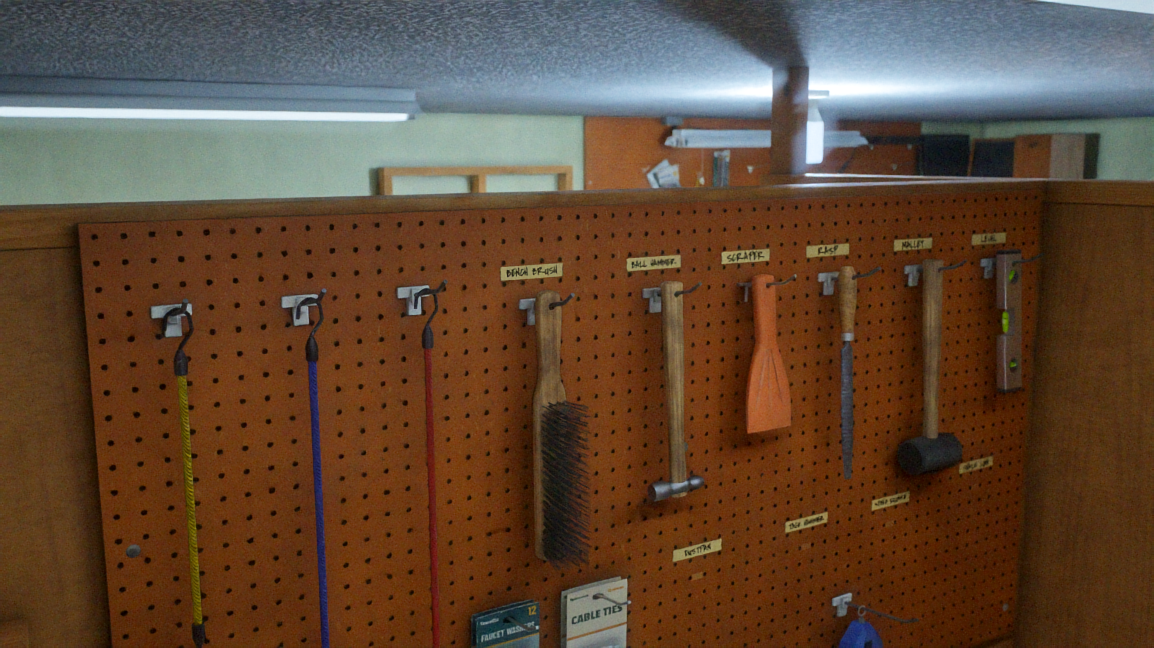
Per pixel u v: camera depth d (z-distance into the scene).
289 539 1.069
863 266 1.459
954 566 1.657
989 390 1.645
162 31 1.555
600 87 2.894
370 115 2.801
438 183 4.583
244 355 1.020
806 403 1.435
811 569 1.484
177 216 0.991
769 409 1.323
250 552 1.049
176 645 1.022
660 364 1.293
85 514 0.985
